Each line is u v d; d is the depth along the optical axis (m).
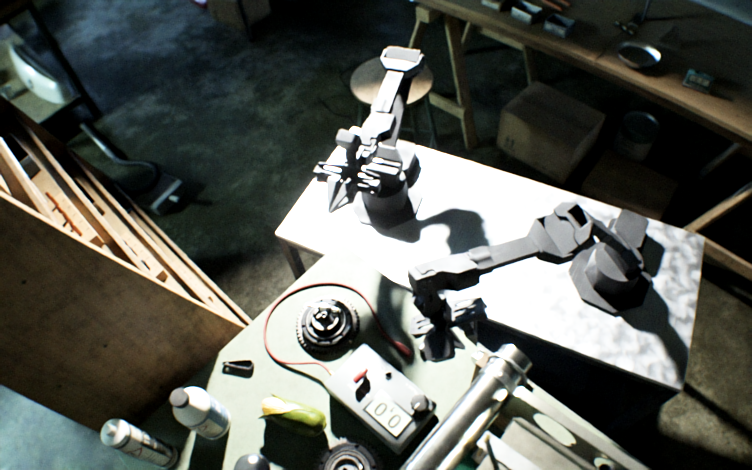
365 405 0.937
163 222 2.359
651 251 1.256
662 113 2.540
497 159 2.425
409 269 0.859
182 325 0.999
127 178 2.563
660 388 1.076
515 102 2.297
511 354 0.735
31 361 0.738
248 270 2.157
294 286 1.169
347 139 1.013
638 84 1.525
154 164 2.606
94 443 1.739
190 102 2.898
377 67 1.967
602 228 0.945
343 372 0.980
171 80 3.055
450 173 1.470
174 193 2.395
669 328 1.126
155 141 2.718
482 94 2.722
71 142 2.791
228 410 1.002
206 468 0.934
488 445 0.629
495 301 1.213
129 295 0.841
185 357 1.064
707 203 2.168
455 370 1.018
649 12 1.752
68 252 0.699
